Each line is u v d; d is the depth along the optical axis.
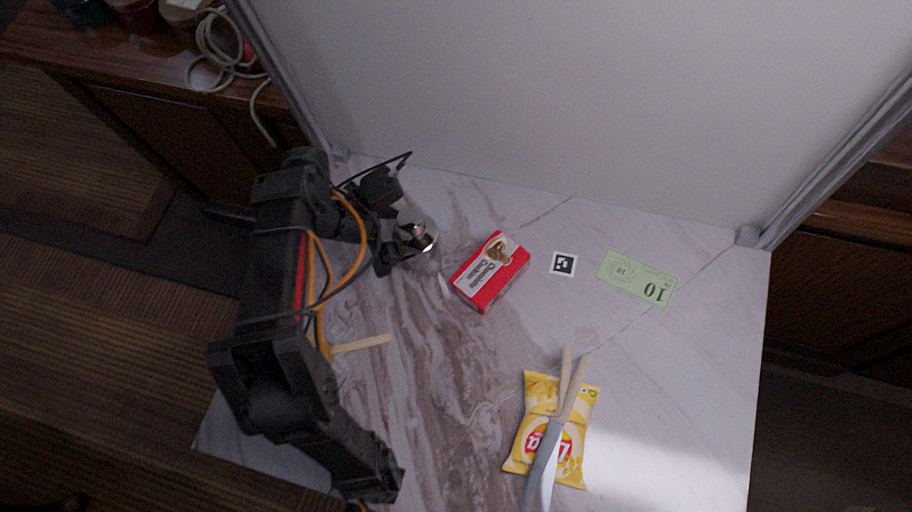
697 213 0.934
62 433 1.828
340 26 0.759
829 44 0.568
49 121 2.374
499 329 0.920
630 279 0.931
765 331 1.518
